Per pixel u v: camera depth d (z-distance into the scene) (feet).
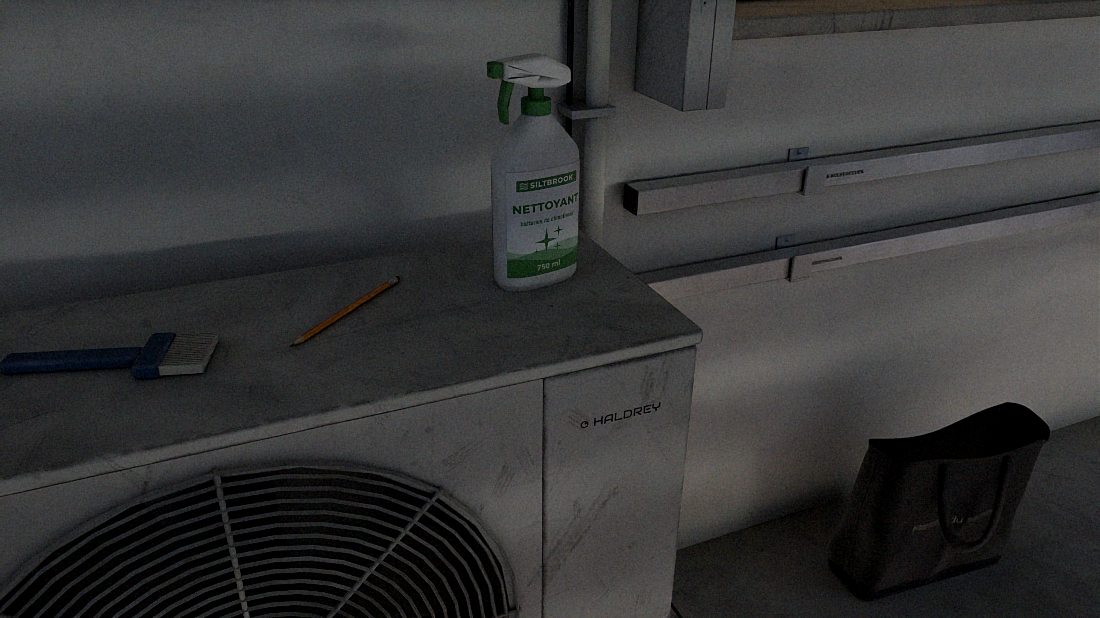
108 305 3.120
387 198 3.815
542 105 3.016
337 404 2.552
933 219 5.343
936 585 5.451
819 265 4.890
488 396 2.762
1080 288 6.321
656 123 4.219
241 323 3.007
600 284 3.338
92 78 3.148
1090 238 6.104
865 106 4.722
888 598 5.346
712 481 5.557
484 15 3.640
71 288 3.433
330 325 3.002
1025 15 4.763
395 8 3.479
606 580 3.392
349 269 3.437
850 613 5.231
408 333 2.956
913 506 4.991
